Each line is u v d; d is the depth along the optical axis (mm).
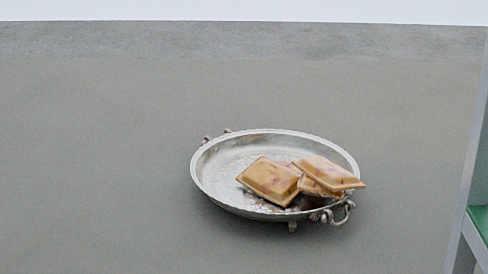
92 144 2043
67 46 2871
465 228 1377
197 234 1681
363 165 1979
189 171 1929
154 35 2997
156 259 1594
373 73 2545
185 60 2603
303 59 2806
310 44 2950
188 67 2547
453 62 2830
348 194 1706
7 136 2071
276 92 2381
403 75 2538
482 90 1291
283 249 1639
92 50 2838
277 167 1800
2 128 2114
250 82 2447
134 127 2140
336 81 2474
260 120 2201
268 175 1779
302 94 2373
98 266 1566
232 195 1771
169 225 1710
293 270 1574
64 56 2778
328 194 1680
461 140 2122
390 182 1905
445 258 1620
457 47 2979
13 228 1677
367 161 1999
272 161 1826
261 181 1767
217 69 2537
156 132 2116
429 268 1587
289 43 2953
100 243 1639
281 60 2625
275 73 2519
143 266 1571
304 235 1689
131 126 2145
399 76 2529
